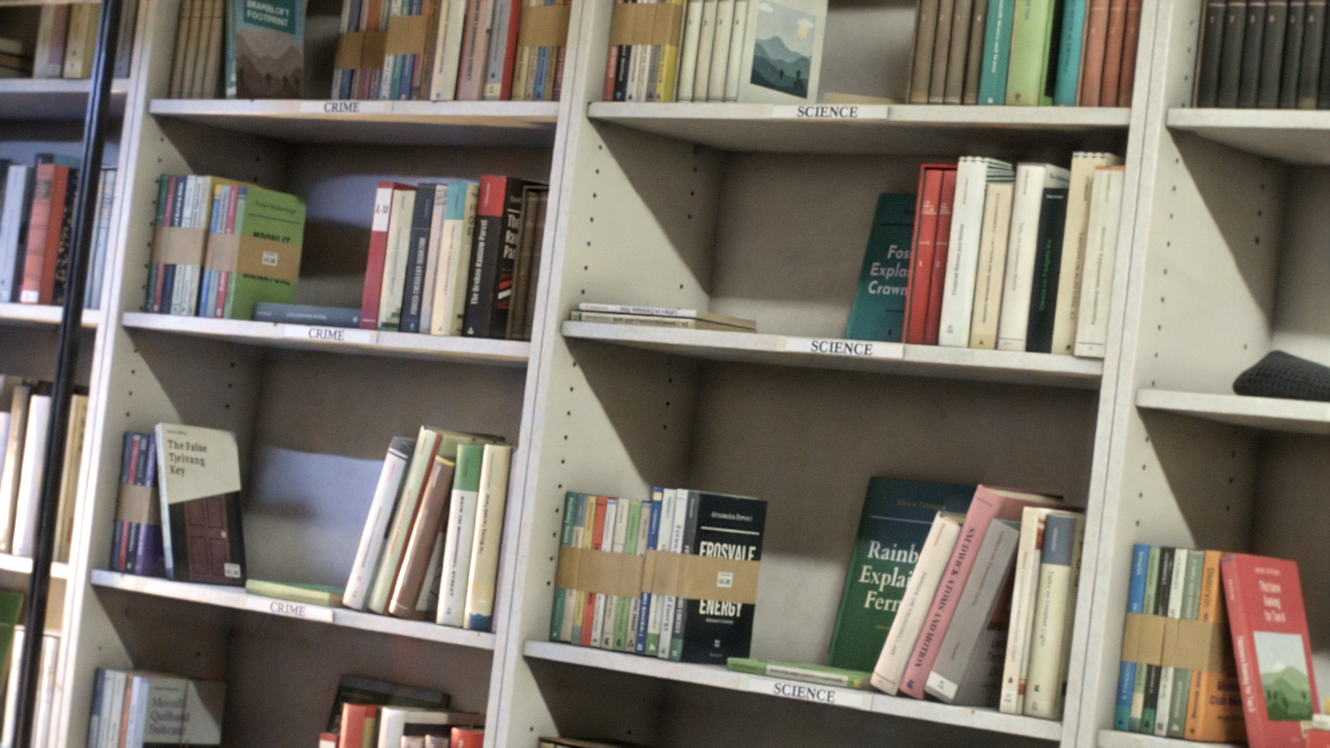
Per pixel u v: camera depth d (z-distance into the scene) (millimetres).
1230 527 3431
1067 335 3349
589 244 3821
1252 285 3433
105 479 4303
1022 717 3325
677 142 3927
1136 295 3269
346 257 4417
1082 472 3613
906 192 3812
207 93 4285
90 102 4042
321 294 4441
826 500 3841
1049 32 3420
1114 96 3371
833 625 3815
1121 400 3268
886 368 3674
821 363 3733
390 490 3954
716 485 3952
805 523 3858
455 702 4197
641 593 3719
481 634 3820
